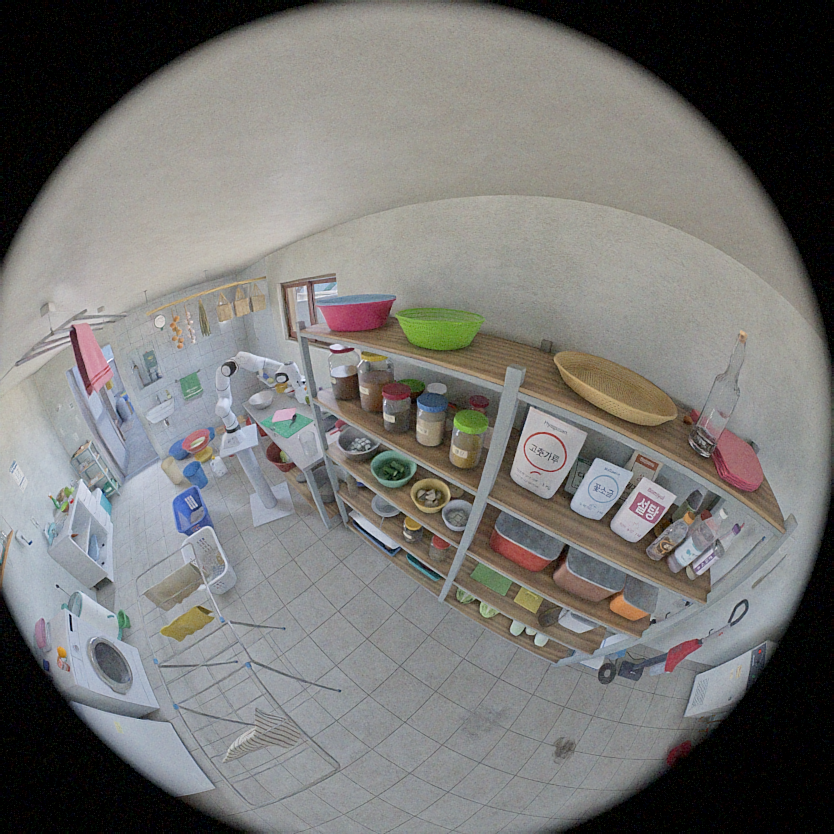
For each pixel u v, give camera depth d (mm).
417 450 932
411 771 430
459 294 943
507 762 394
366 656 1161
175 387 2568
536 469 689
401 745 611
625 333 570
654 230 314
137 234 300
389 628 1341
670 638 578
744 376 238
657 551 422
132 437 3099
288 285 1907
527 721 642
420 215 841
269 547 1820
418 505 1094
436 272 955
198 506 2047
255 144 206
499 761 417
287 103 116
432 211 799
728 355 279
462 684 972
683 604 484
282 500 2258
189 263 1026
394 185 595
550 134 175
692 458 288
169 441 2699
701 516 389
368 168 446
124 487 2060
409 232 923
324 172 435
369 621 1381
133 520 1689
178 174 173
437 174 492
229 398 1566
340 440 1477
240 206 514
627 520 511
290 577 1617
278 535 1934
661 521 509
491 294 853
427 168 453
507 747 503
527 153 276
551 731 513
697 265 254
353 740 626
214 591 1289
